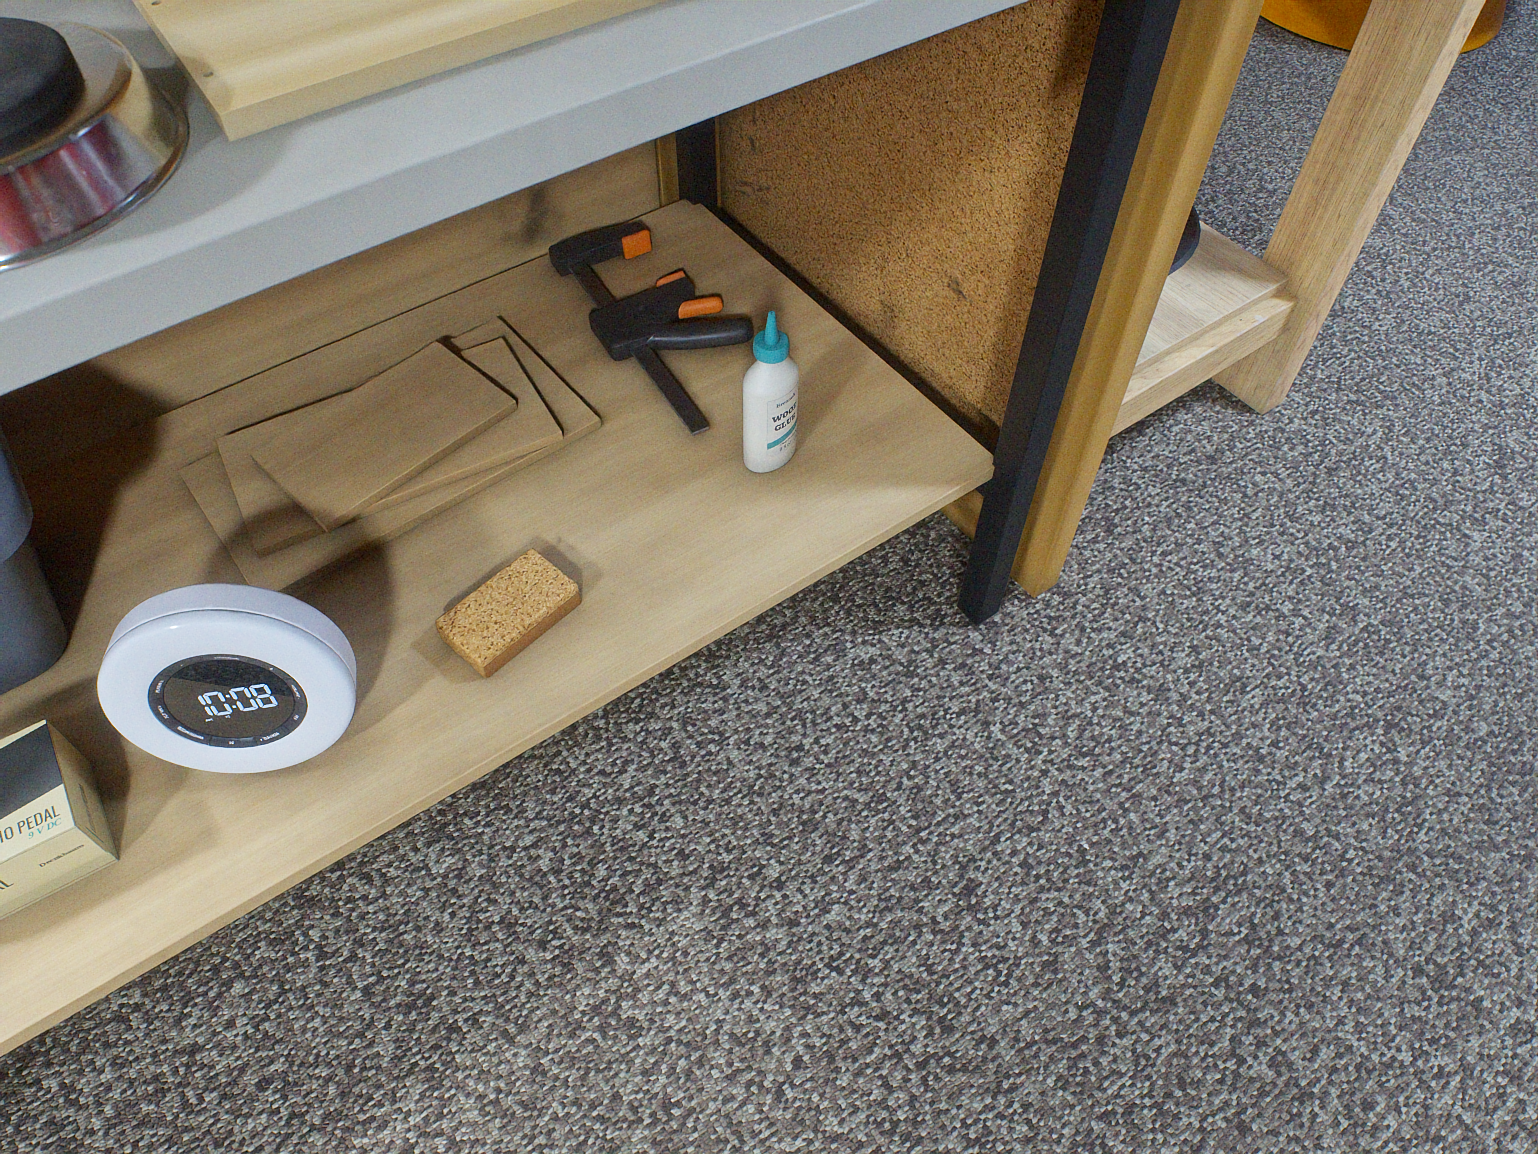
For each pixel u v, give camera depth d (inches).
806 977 39.59
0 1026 29.34
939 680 47.21
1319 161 47.58
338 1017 38.67
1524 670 47.47
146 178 16.43
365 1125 36.52
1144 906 41.15
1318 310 51.66
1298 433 56.24
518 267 49.32
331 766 34.22
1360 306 62.46
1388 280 63.94
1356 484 54.10
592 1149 36.12
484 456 40.96
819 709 46.35
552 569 37.49
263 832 32.86
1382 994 39.09
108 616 37.68
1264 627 48.88
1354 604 49.64
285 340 46.88
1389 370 59.18
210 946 40.17
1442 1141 36.09
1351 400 57.74
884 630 48.79
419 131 17.49
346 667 31.54
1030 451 40.12
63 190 15.41
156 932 30.98
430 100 18.07
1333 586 50.26
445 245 48.52
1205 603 49.68
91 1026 38.37
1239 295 50.68
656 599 38.14
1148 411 49.70
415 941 40.34
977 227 41.45
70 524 40.21
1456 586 50.27
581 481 41.46
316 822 33.07
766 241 55.04
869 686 47.03
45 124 15.42
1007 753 45.08
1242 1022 38.55
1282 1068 37.59
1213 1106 36.87
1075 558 51.25
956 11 21.63
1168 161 32.51
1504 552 51.49
